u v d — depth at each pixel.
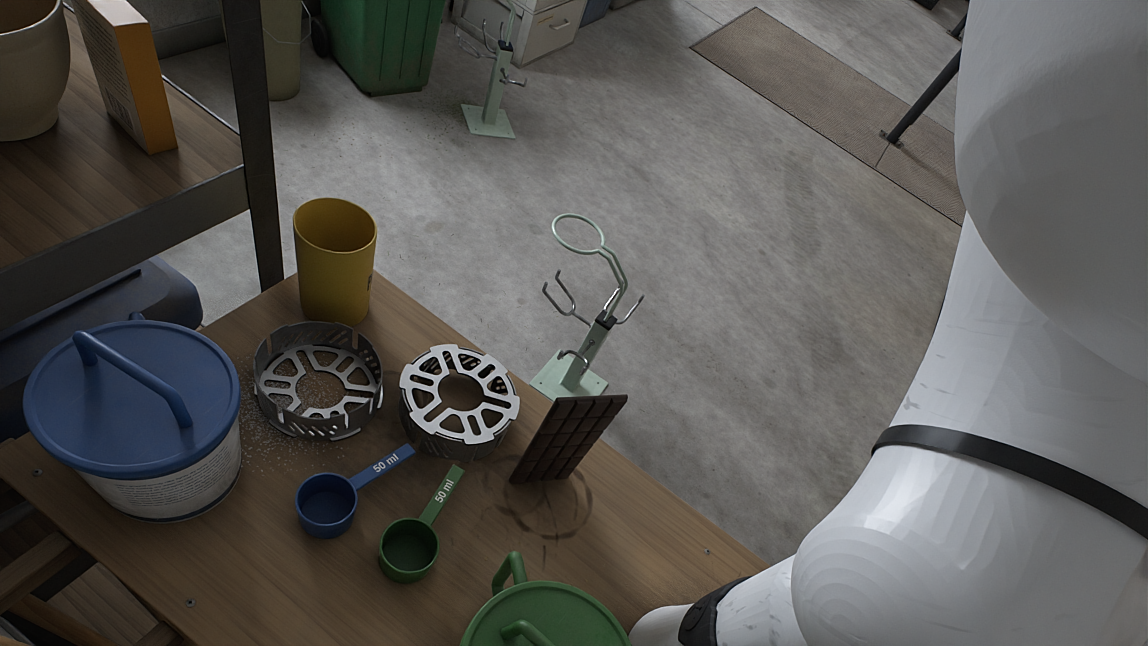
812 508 1.908
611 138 2.699
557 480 0.650
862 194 3.130
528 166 2.409
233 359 0.612
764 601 0.405
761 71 3.550
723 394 2.058
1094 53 0.078
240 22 0.498
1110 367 0.218
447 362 0.669
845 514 0.266
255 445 0.572
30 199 0.510
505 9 2.653
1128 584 0.226
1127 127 0.078
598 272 2.198
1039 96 0.087
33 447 0.514
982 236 0.118
